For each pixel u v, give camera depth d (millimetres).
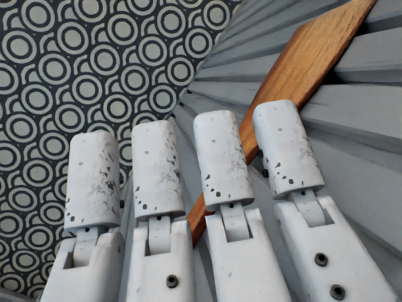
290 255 62
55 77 509
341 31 140
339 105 115
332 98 122
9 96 501
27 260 600
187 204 218
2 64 484
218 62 429
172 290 51
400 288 71
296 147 70
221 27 553
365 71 115
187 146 307
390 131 86
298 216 61
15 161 533
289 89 154
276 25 261
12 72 491
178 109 519
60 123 532
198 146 74
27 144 533
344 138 118
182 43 545
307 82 140
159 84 552
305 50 165
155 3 511
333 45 139
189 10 529
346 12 147
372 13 130
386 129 88
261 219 64
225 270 53
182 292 51
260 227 60
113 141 79
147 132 75
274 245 104
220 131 74
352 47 130
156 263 56
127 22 511
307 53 160
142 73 540
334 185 94
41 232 585
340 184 92
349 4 150
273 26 267
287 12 251
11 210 561
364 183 84
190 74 561
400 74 101
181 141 345
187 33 538
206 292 125
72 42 503
